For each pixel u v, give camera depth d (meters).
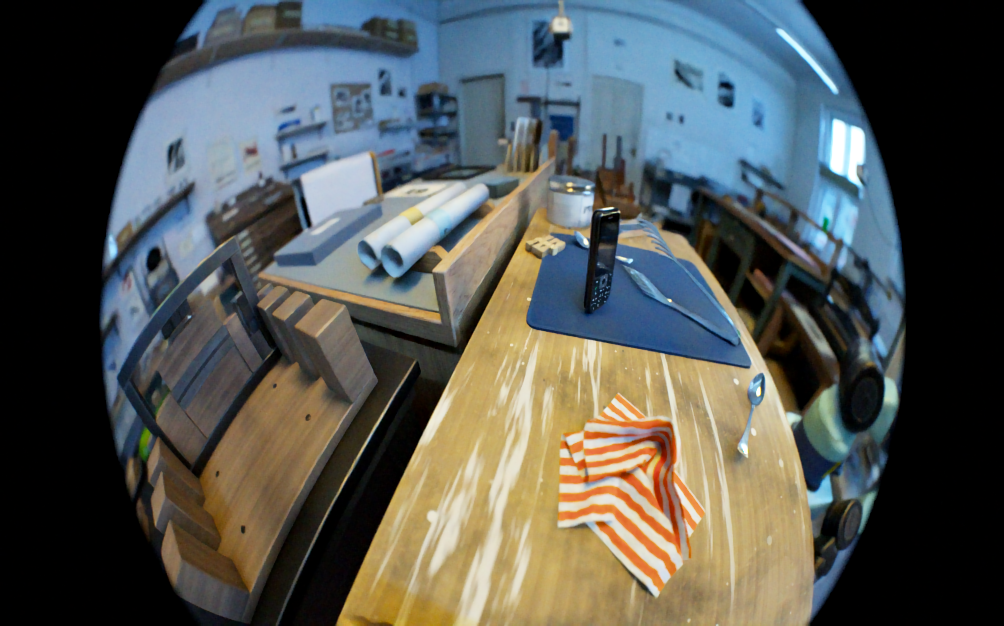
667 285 0.382
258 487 0.123
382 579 0.112
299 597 0.081
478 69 3.369
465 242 0.338
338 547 0.176
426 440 0.202
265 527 0.099
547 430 0.209
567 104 3.371
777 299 0.913
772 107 1.569
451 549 0.136
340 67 1.690
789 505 0.084
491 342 0.294
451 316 0.314
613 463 0.165
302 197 1.181
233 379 0.169
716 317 0.313
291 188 1.400
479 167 1.385
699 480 0.151
